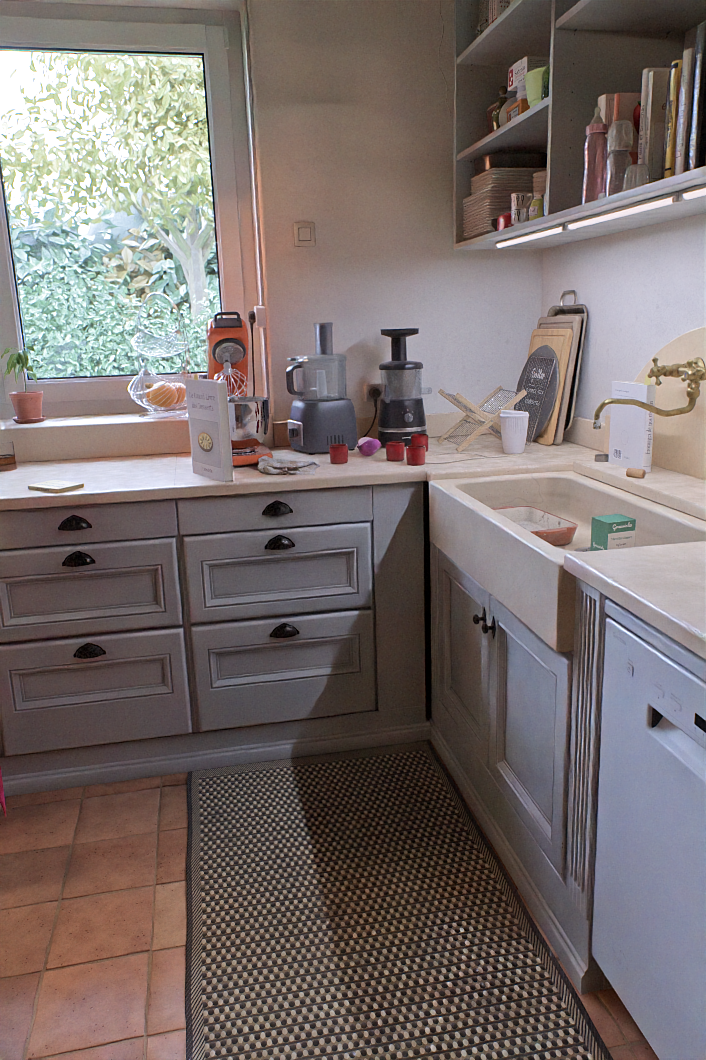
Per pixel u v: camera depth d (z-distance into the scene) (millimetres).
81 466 2676
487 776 2162
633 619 1351
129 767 2478
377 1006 1635
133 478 2433
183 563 2383
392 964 1739
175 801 2368
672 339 2239
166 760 2501
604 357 2611
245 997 1668
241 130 2973
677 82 1696
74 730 2409
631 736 1392
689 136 1666
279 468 2457
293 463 2508
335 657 2538
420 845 2125
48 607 2326
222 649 2442
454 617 2373
